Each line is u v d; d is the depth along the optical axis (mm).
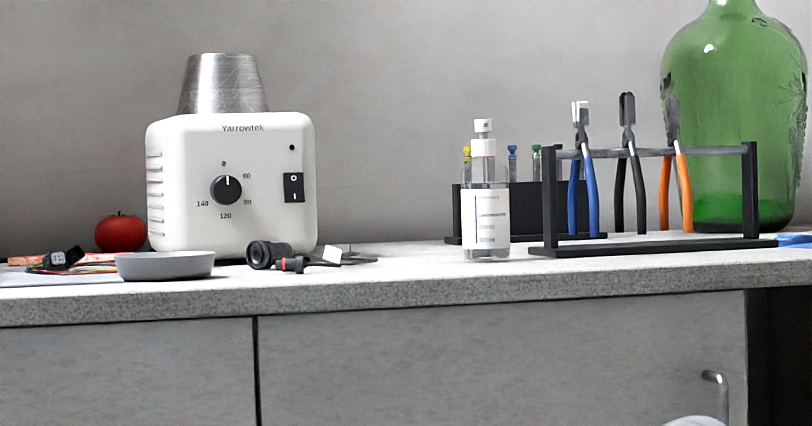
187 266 1446
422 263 1606
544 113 2113
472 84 2086
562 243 1900
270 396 1403
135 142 1976
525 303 1462
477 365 1451
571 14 2119
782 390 2152
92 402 1363
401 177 2065
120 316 1353
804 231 2010
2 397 1343
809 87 2213
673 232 2085
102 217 1968
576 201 1696
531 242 1942
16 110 1938
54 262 1534
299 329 1408
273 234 1659
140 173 1979
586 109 1660
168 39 1983
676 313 1501
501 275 1439
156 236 1737
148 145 1776
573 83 2122
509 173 1966
